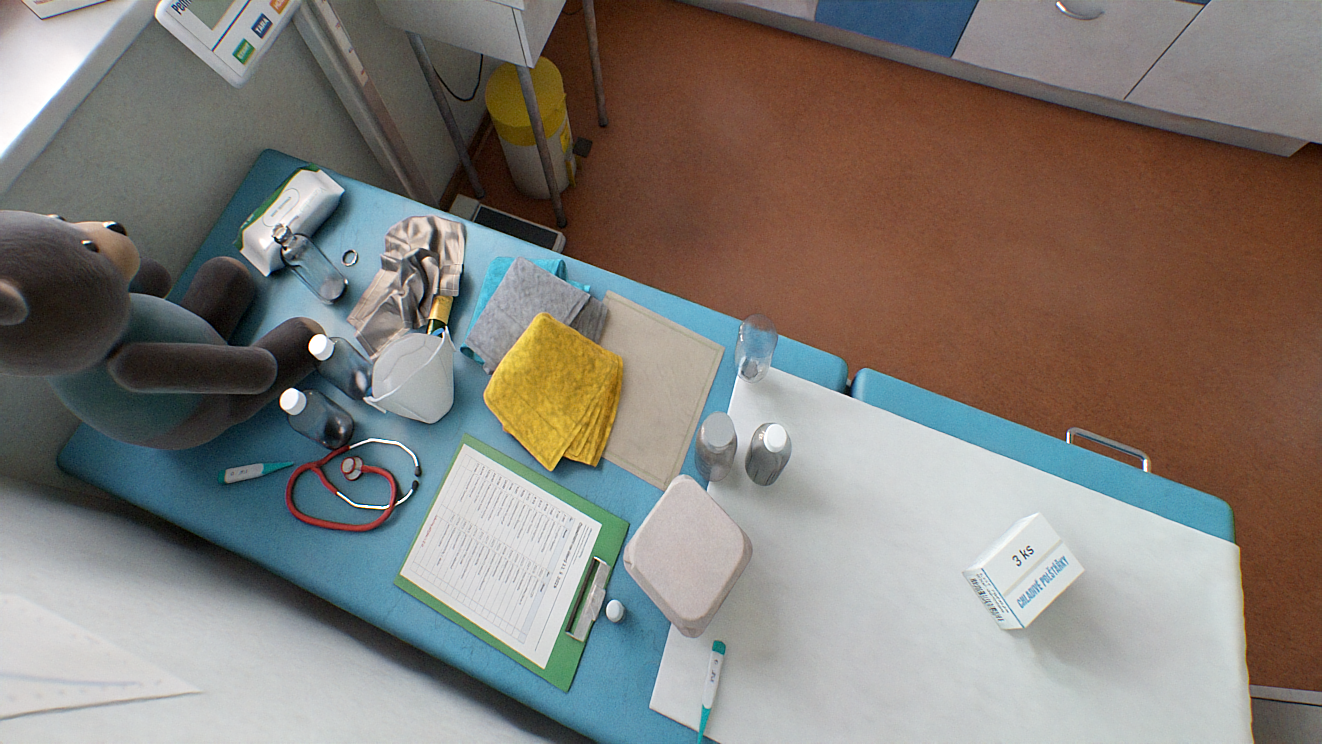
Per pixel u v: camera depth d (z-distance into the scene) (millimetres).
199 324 872
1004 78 1979
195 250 1140
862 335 1719
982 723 777
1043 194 1860
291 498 916
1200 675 788
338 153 1424
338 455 943
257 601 848
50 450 999
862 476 895
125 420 793
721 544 764
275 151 1171
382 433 953
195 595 742
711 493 895
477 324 949
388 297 1008
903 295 1758
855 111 2006
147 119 1006
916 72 2055
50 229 683
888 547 857
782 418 932
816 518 876
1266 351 1654
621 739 790
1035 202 1851
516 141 1707
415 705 711
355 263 1067
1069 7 1688
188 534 1103
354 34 1379
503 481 914
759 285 1789
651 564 759
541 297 957
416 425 955
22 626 469
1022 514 866
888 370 1678
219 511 920
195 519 918
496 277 1004
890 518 871
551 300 957
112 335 729
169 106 1033
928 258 1798
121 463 954
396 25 1378
